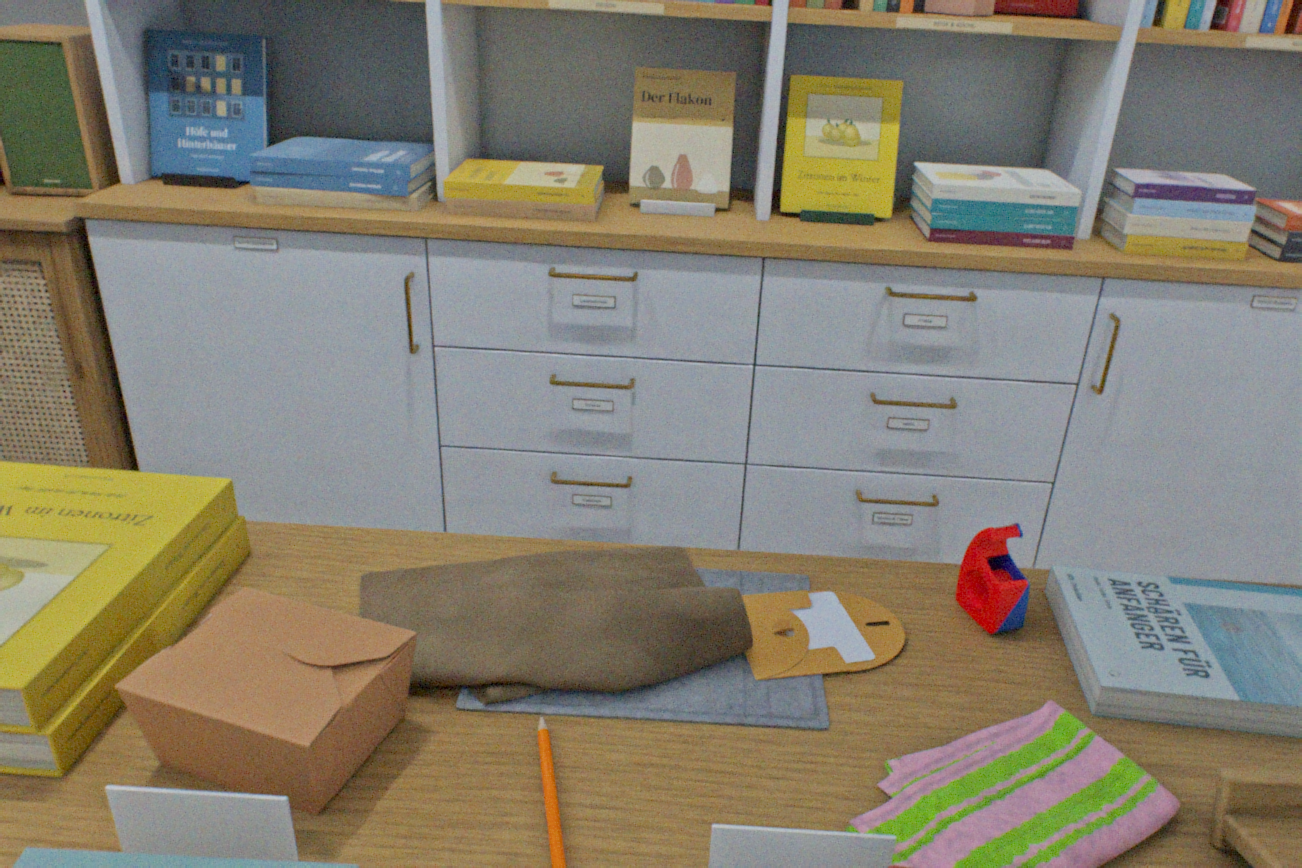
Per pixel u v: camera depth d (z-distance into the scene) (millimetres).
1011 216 1776
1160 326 1803
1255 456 1911
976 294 1790
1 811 563
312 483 2013
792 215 1934
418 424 1946
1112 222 1850
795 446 1937
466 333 1858
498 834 566
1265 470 1923
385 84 2075
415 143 1964
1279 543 1994
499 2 1737
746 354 1857
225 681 571
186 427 1967
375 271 1811
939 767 617
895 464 1947
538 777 606
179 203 1783
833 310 1813
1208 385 1850
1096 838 563
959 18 1721
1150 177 1802
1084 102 1880
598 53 2034
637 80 1881
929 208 1794
